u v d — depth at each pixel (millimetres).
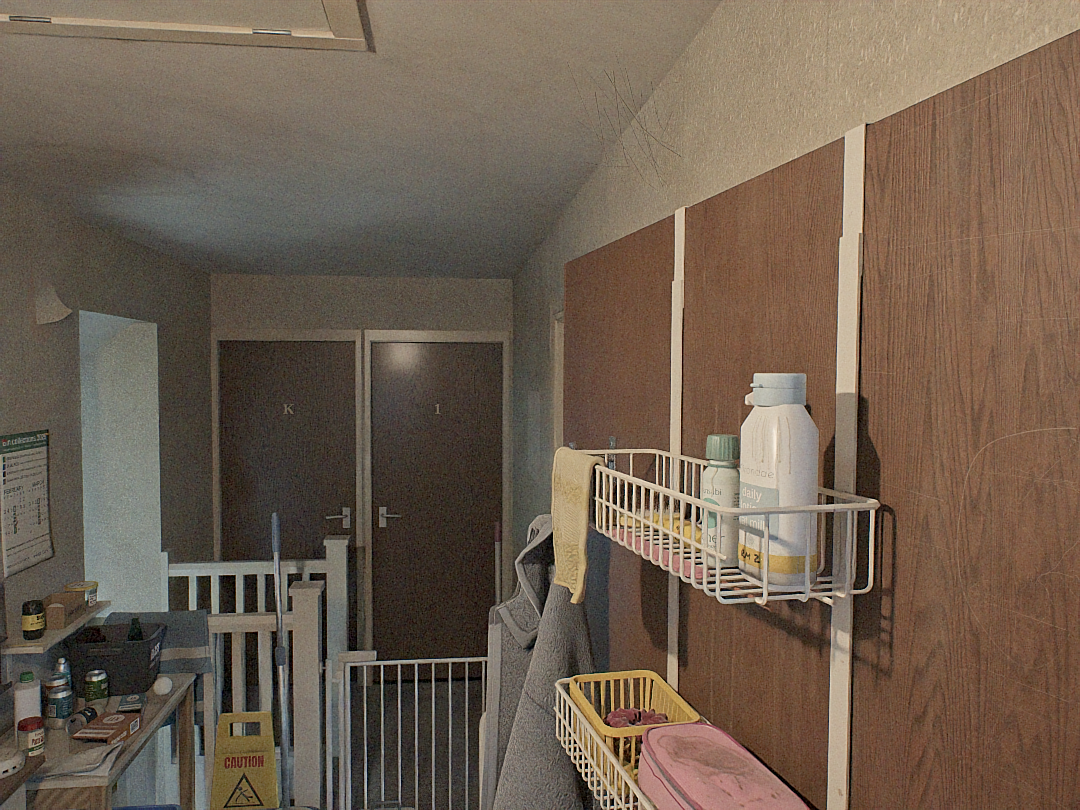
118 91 1597
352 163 2138
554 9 1229
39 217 2614
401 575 4794
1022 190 449
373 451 4740
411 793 3534
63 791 2153
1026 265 447
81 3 1203
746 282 743
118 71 1491
